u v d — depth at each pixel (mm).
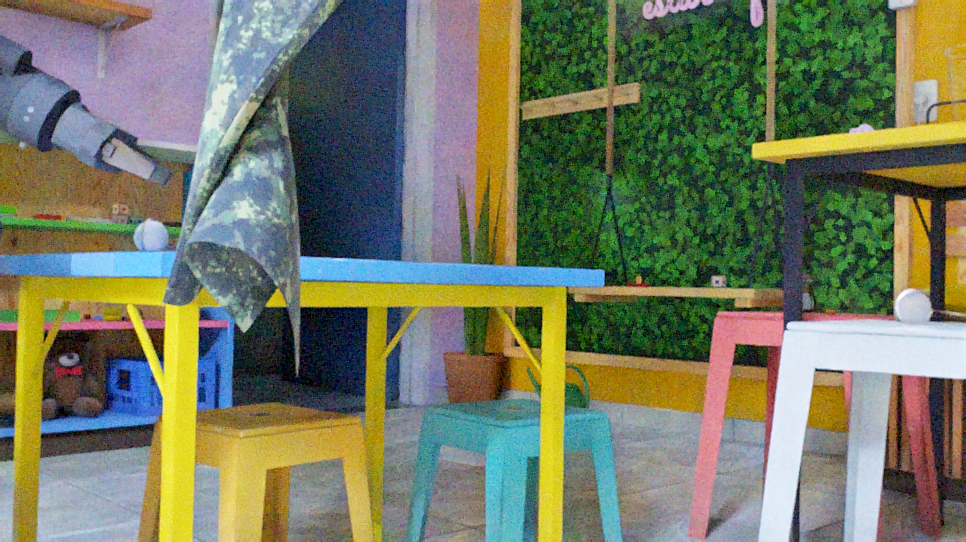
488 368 3753
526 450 1534
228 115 745
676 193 3334
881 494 1712
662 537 1906
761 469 2658
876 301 2820
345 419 1514
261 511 1380
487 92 4073
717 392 1905
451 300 1255
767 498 1341
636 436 3210
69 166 2918
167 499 980
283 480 1681
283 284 757
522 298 1353
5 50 1125
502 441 1514
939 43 2728
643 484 2422
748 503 2232
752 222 3124
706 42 3274
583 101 3631
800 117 3007
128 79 3056
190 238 734
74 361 2748
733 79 3191
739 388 3158
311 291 1098
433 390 3942
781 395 1344
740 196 3160
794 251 1645
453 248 4020
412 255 3967
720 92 3225
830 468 2697
